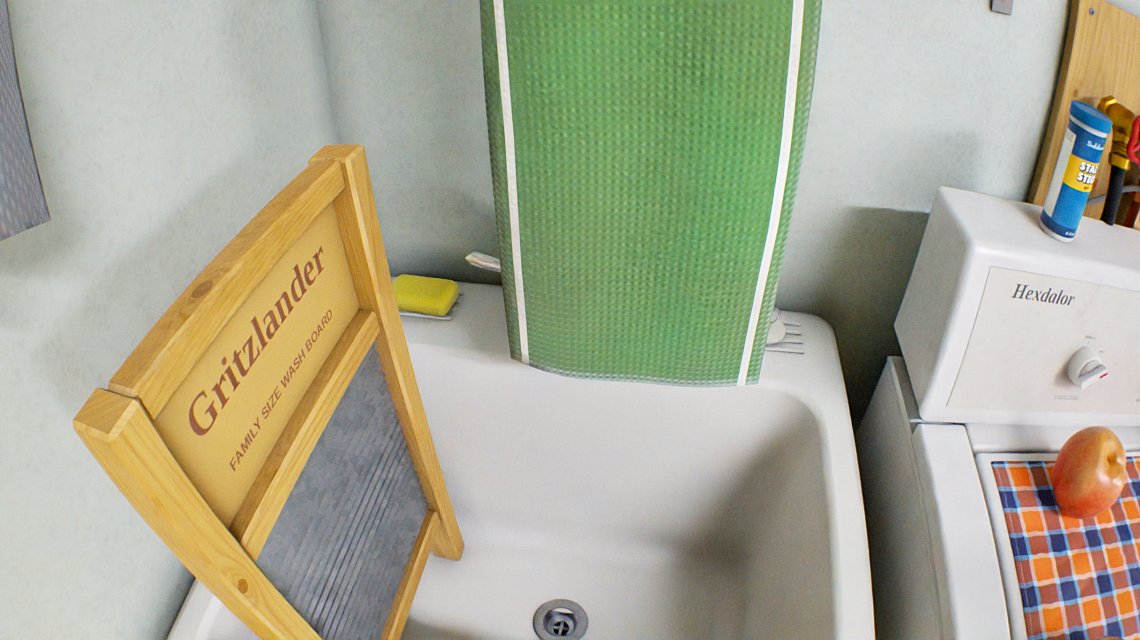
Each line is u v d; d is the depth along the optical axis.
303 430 0.422
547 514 0.819
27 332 0.288
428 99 0.648
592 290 0.388
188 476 0.286
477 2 0.569
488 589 0.780
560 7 0.278
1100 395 0.439
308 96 0.615
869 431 0.624
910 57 0.514
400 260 0.799
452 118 0.659
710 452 0.695
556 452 0.739
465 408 0.723
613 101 0.310
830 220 0.651
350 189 0.454
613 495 0.769
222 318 0.320
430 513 0.721
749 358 0.407
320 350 0.467
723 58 0.283
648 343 0.409
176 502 0.272
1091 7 0.390
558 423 0.709
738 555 0.774
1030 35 0.454
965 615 0.339
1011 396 0.462
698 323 0.388
